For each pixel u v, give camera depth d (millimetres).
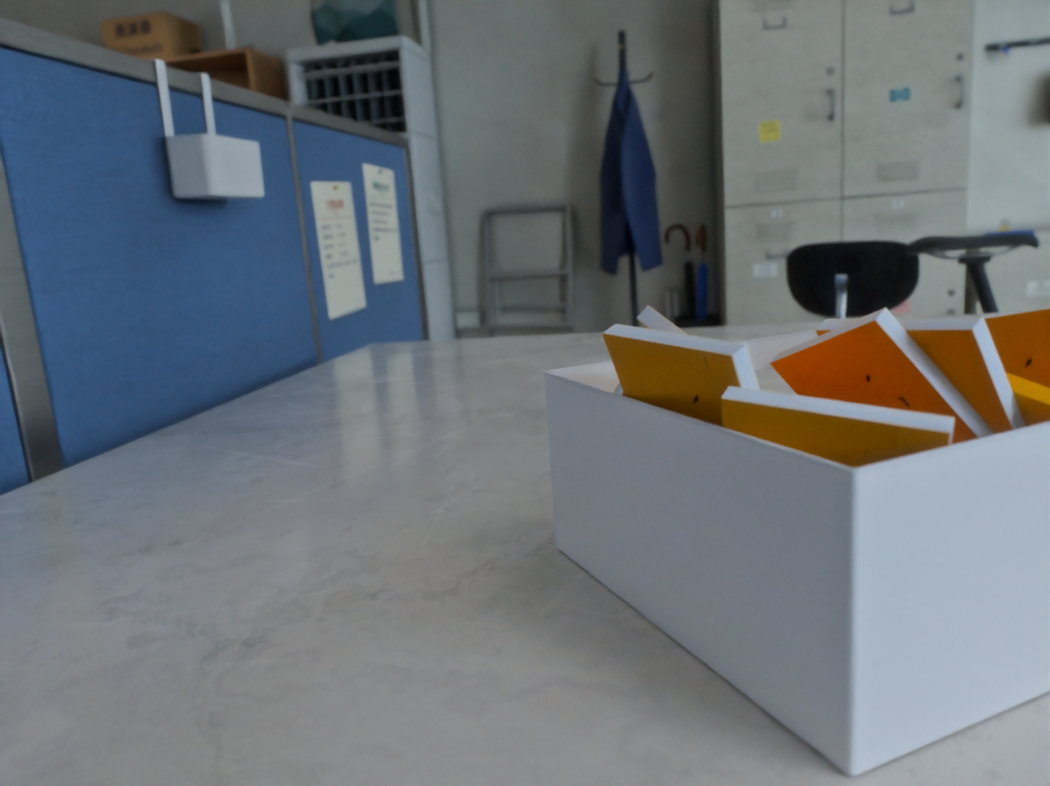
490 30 3573
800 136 3006
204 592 495
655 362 370
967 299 3165
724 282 3193
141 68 1152
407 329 2219
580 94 3556
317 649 414
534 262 3758
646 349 370
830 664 292
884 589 282
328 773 317
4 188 912
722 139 3066
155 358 1165
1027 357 435
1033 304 3022
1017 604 314
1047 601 322
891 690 292
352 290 1855
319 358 1679
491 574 489
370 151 1996
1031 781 284
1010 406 368
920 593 290
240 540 579
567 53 3530
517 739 329
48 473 962
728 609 347
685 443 359
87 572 541
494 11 3552
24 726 365
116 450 882
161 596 494
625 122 3177
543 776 306
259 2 3750
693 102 3471
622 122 3204
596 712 343
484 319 3865
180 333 1224
